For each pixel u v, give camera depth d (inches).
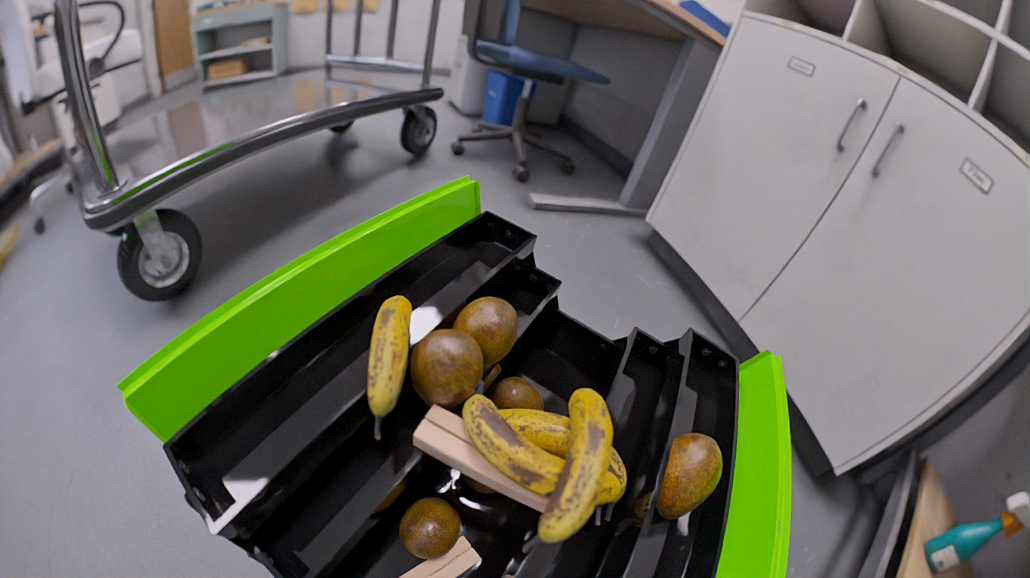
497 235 21.29
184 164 14.12
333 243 13.03
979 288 6.30
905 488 10.51
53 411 8.94
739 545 8.54
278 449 9.82
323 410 11.43
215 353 8.98
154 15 49.51
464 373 11.15
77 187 10.67
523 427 11.98
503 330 13.23
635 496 11.11
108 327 15.27
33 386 8.61
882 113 11.08
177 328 17.83
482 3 31.76
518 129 49.24
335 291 13.43
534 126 73.49
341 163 40.46
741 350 28.98
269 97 25.69
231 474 8.53
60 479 6.88
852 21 10.08
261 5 59.86
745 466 11.34
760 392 13.68
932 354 9.92
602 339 21.25
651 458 12.07
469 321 13.31
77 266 17.23
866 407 14.90
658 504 10.75
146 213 14.02
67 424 9.23
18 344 9.10
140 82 59.82
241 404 9.80
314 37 86.15
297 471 8.70
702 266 31.50
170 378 7.46
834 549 14.24
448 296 17.29
